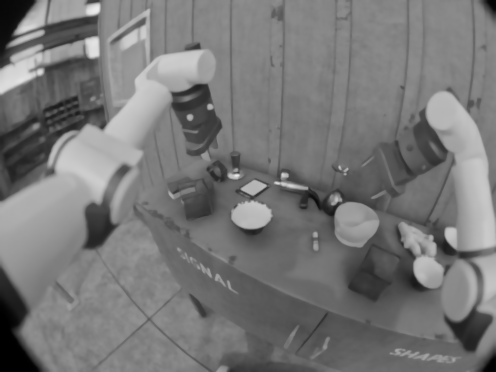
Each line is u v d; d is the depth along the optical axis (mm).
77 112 4364
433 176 460
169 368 820
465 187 189
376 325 298
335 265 440
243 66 632
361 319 316
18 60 1770
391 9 313
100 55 1127
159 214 582
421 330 256
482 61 221
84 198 166
